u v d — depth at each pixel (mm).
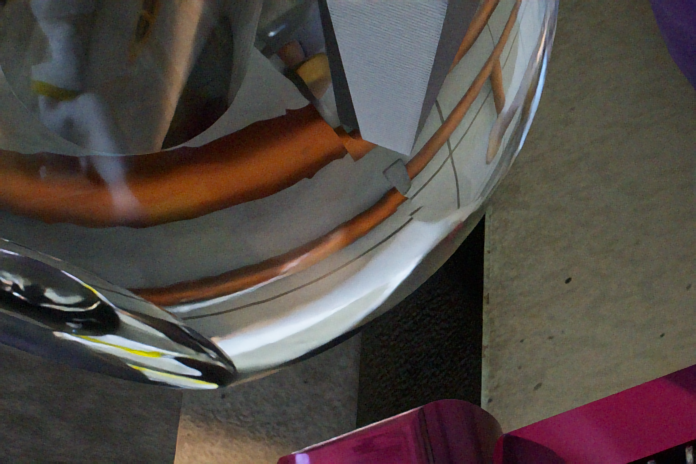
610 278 276
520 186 291
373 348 318
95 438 462
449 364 371
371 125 107
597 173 288
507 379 271
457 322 383
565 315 274
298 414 304
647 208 281
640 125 291
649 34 302
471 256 612
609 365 267
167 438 461
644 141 289
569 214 285
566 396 266
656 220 280
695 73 280
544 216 286
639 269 275
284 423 304
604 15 307
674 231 278
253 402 309
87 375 436
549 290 278
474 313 407
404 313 342
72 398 445
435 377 358
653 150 288
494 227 288
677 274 273
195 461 305
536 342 273
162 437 461
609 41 304
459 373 379
